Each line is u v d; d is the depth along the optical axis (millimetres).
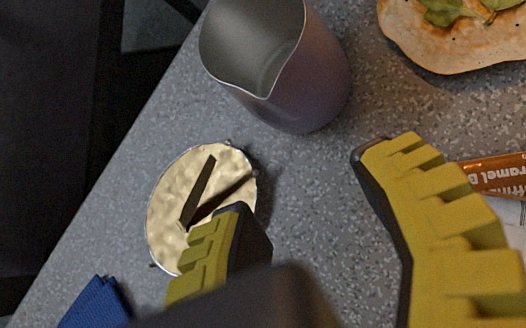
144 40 1607
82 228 418
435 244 79
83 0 804
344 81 302
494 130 286
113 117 784
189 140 382
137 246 390
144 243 387
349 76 315
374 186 108
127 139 411
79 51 790
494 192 248
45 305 424
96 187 418
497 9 290
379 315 300
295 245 330
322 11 347
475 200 83
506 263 68
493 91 289
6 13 891
